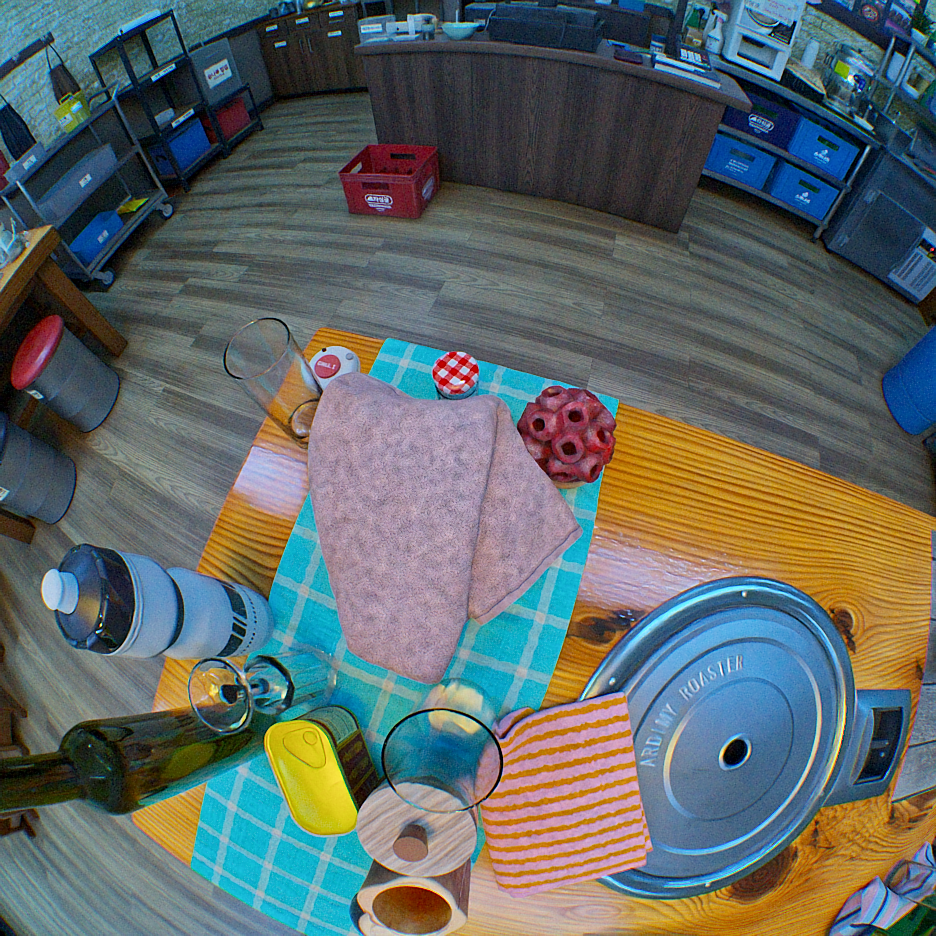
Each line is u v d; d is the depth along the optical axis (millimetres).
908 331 1463
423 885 177
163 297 1559
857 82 855
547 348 1351
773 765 263
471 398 388
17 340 1376
